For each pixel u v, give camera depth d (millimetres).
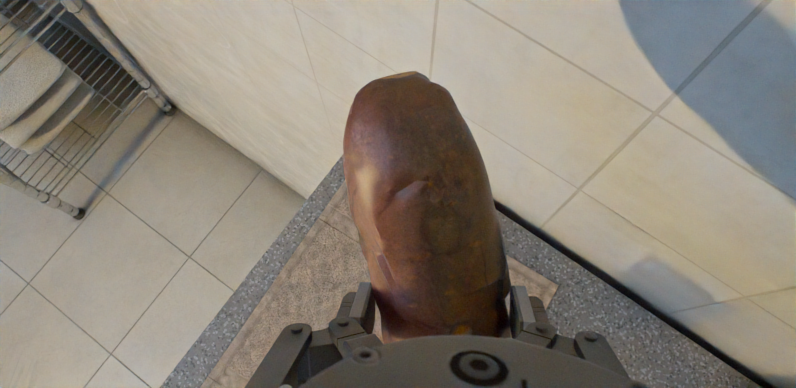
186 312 1479
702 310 524
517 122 445
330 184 624
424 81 246
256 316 580
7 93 1281
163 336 1462
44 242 1533
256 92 898
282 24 584
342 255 598
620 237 504
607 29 300
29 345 1456
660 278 524
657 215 431
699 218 397
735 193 347
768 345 498
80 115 1640
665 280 521
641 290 578
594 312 584
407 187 241
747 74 266
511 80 400
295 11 536
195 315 1477
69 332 1465
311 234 604
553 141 435
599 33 306
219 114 1291
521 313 251
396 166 238
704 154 335
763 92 269
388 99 239
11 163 1598
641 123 349
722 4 243
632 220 463
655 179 391
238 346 572
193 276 1506
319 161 1038
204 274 1507
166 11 828
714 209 376
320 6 493
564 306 586
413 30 427
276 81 774
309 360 237
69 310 1481
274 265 599
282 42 629
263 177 1584
